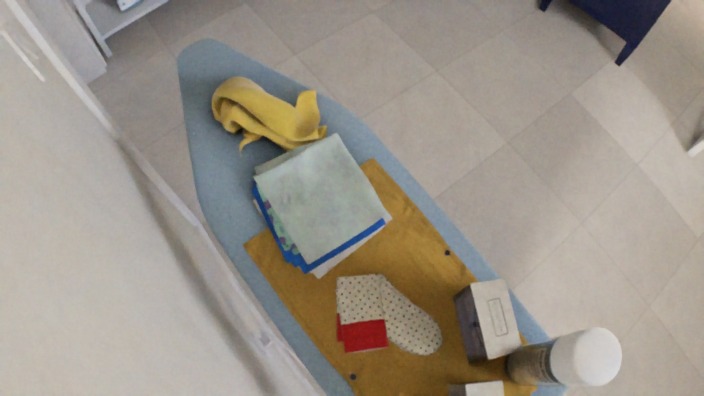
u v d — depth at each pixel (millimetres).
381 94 1893
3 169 277
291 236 728
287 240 727
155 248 669
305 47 1990
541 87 1921
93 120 810
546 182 1745
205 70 871
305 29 2031
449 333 683
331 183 763
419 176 1751
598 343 447
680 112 1896
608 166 1775
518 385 650
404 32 2027
